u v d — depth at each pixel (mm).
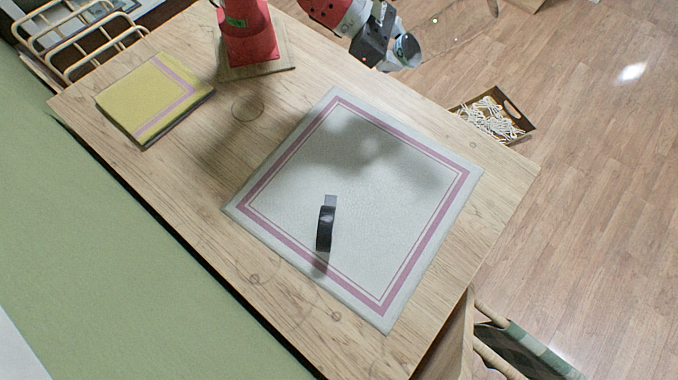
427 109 681
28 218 226
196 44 768
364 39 465
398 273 538
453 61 1855
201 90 683
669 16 2000
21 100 597
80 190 385
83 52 1214
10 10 1341
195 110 685
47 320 154
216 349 286
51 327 152
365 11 466
